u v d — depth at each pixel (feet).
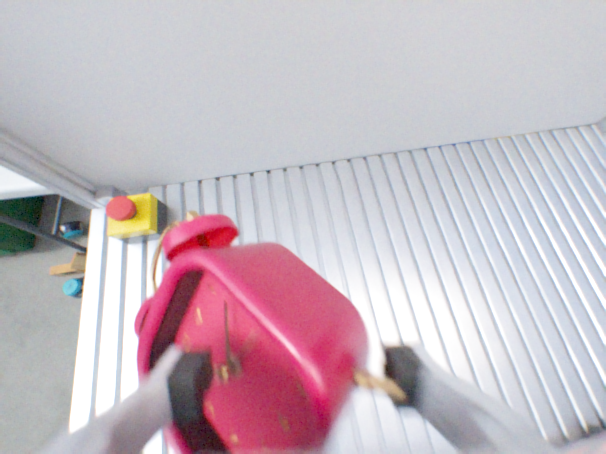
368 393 1.269
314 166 1.655
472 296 1.410
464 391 0.235
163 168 1.416
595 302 1.423
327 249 1.471
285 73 0.998
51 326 3.735
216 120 1.159
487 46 1.054
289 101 1.134
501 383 1.273
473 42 1.024
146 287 1.401
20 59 0.781
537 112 1.584
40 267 4.012
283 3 0.771
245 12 0.775
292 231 1.500
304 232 1.500
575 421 1.226
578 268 1.486
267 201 1.559
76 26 0.729
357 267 1.441
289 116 1.221
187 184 1.578
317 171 1.688
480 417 0.207
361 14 0.843
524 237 1.540
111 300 1.335
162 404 0.250
